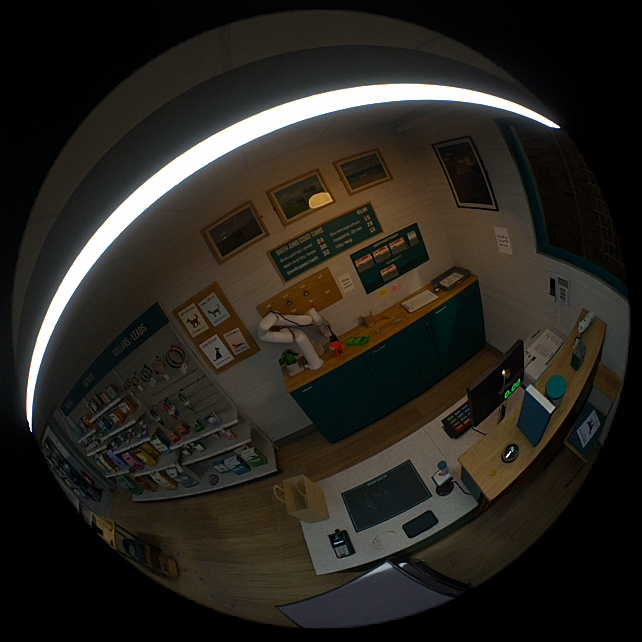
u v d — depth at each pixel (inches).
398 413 94.01
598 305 25.47
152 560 42.38
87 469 86.51
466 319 86.13
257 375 90.73
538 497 30.00
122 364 75.48
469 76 4.56
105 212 4.56
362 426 92.35
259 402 95.05
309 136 57.54
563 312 42.11
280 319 77.86
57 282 4.48
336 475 51.40
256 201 70.34
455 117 42.28
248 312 82.07
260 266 77.85
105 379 75.05
